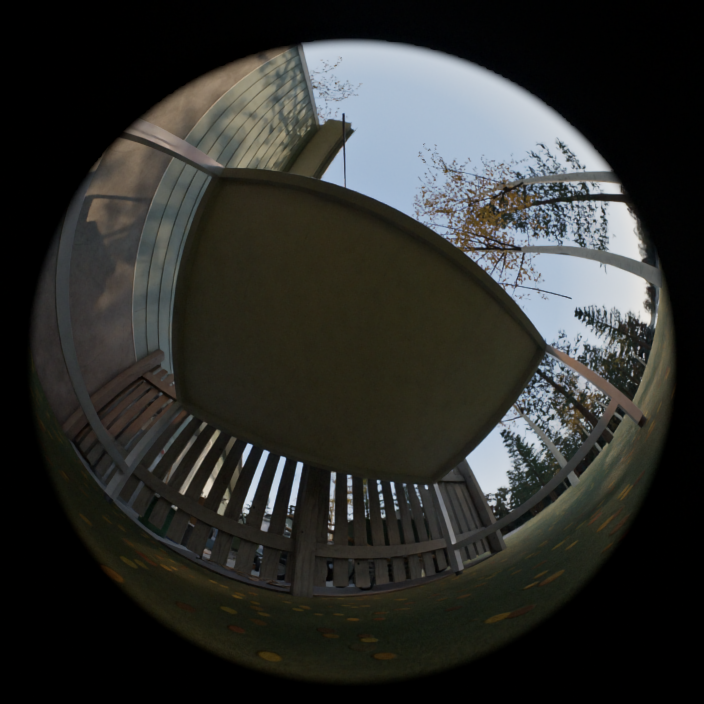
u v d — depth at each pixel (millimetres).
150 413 779
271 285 612
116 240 285
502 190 2018
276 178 394
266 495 853
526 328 644
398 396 829
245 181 404
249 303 635
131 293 621
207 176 665
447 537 727
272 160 1171
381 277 613
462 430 960
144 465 504
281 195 462
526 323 627
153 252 666
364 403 840
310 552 569
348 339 710
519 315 613
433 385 809
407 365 762
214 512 574
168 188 428
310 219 514
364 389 807
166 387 1001
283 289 621
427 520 1040
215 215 459
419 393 825
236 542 1429
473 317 672
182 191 564
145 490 402
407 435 945
